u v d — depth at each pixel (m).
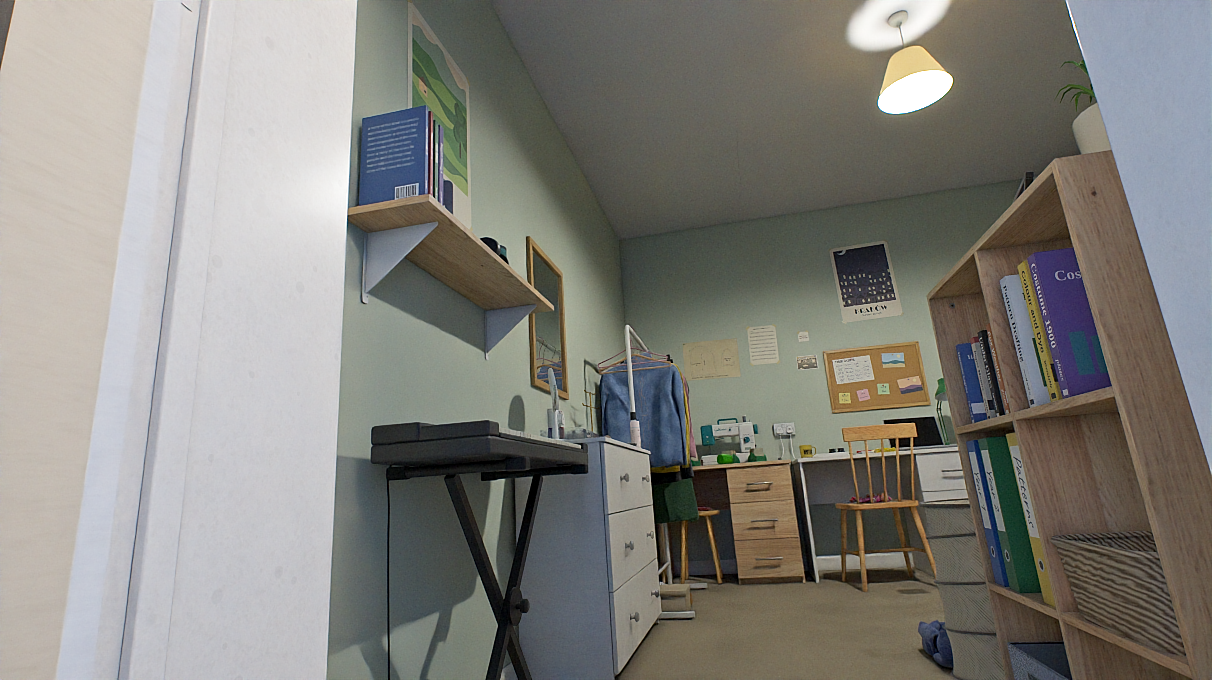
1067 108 3.654
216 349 0.573
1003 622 1.369
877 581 3.612
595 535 2.071
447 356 1.818
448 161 1.984
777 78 3.205
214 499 0.551
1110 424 1.116
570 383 3.117
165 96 0.474
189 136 0.563
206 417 0.553
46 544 0.359
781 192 4.474
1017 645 1.338
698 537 4.436
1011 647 1.321
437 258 1.653
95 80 0.421
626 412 3.547
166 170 0.543
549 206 3.124
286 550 0.628
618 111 3.393
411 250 1.436
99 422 0.396
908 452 3.717
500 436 1.290
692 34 2.853
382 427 1.290
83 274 0.398
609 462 2.185
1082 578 0.979
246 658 0.565
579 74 3.073
